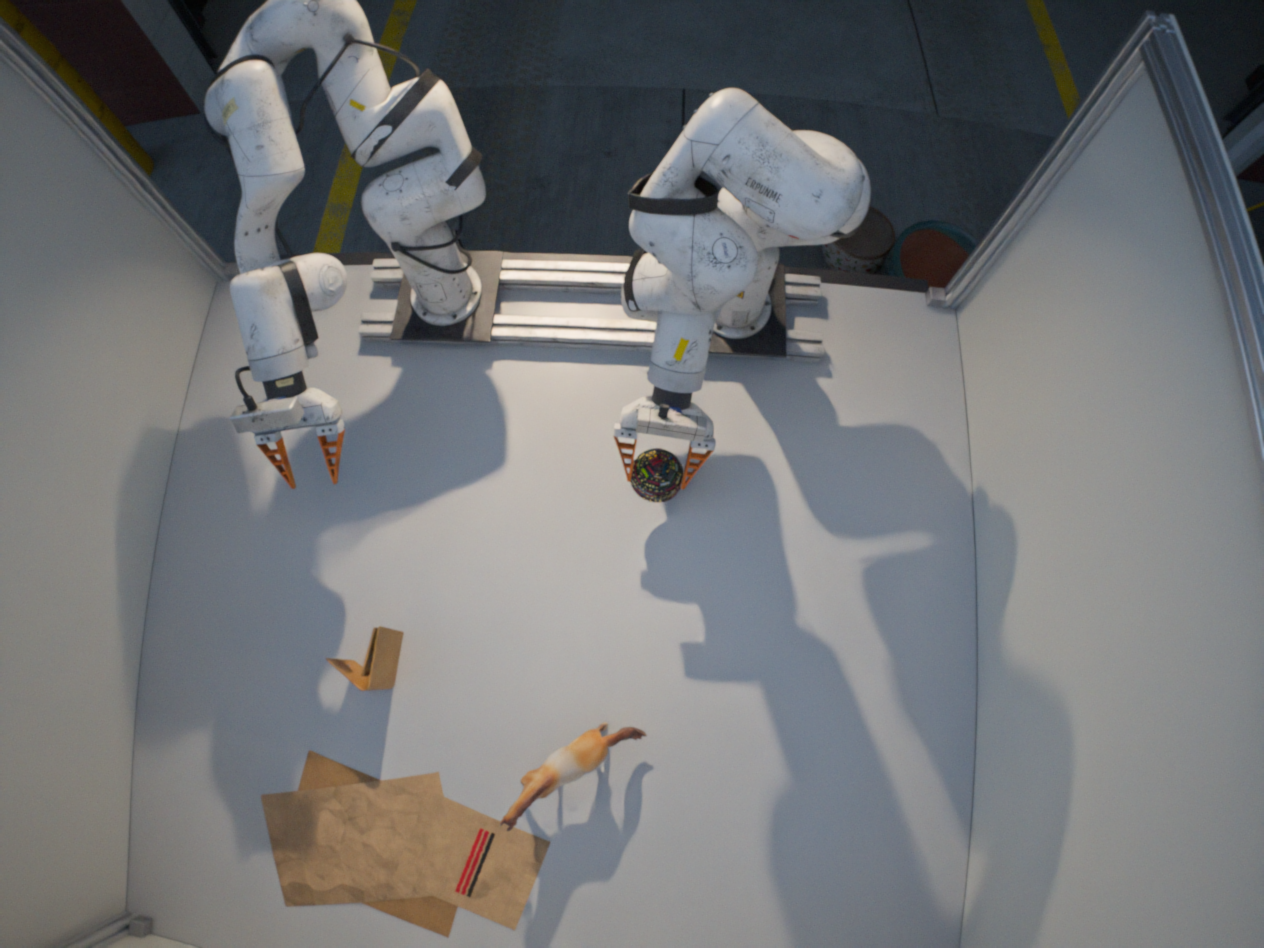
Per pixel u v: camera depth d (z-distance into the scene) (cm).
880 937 95.2
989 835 93.1
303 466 116.8
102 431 97.3
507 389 120.0
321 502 115.1
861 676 106.7
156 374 110.9
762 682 106.8
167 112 233.6
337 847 99.7
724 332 116.3
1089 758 72.0
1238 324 50.2
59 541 87.7
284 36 72.3
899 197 219.3
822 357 121.1
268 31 72.2
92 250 90.0
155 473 112.6
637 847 100.2
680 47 238.1
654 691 106.7
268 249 87.1
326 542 113.3
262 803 101.4
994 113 230.9
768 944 95.5
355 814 101.2
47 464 84.8
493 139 226.8
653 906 97.7
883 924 95.8
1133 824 61.2
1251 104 224.2
